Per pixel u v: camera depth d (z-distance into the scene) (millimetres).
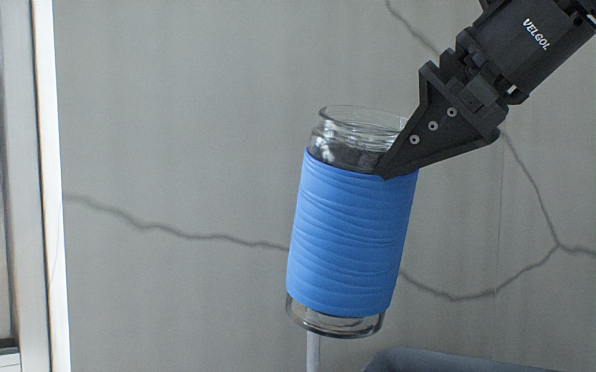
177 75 749
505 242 936
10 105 797
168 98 749
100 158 733
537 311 897
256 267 820
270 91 791
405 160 530
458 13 866
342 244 556
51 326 842
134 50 728
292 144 812
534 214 889
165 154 758
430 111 513
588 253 823
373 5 822
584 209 823
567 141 836
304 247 573
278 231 823
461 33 514
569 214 842
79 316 752
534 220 890
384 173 537
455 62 539
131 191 751
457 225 917
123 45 723
